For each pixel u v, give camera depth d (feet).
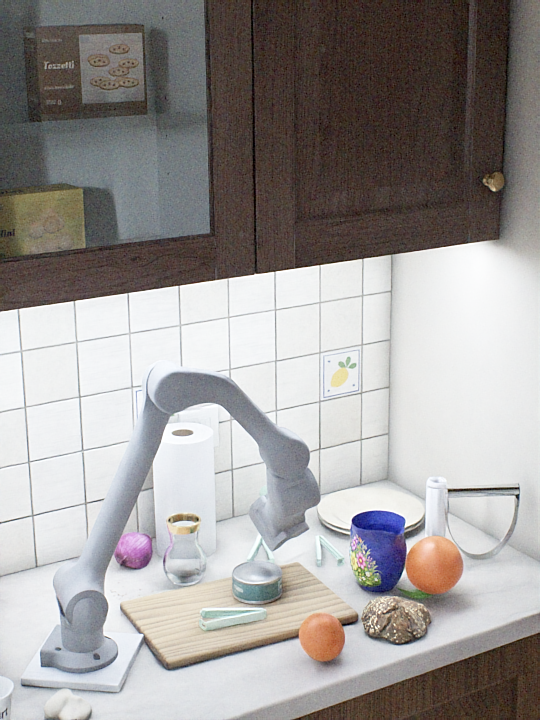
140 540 7.454
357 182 6.711
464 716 6.892
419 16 6.662
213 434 7.905
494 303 7.523
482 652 6.765
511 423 7.562
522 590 7.169
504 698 7.032
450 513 8.228
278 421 8.170
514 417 7.529
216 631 6.648
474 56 6.913
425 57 6.746
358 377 8.420
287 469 6.431
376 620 6.658
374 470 8.692
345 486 8.592
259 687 6.217
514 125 7.132
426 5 6.669
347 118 6.581
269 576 6.992
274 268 6.564
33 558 7.476
